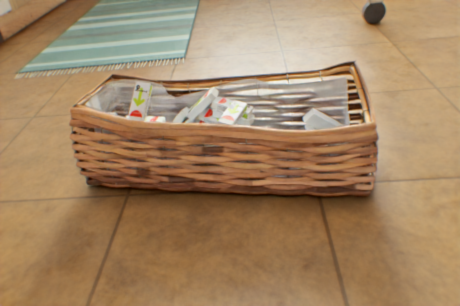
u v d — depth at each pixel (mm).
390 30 1170
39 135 839
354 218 544
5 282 510
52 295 486
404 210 547
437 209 542
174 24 1443
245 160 571
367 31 1183
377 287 450
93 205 624
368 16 1219
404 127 723
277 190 589
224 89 673
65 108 939
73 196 649
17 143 819
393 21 1237
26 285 503
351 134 517
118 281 494
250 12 1496
